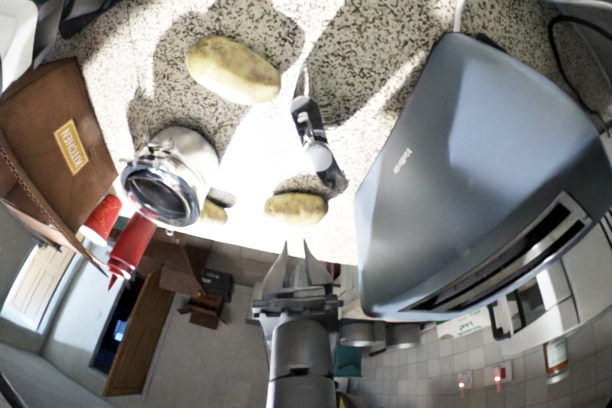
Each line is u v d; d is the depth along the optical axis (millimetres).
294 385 134
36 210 322
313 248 473
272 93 213
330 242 446
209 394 2196
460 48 117
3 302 1460
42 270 2671
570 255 110
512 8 94
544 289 136
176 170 249
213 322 2829
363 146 276
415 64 187
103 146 348
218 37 187
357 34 182
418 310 179
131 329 1974
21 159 185
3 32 56
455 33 130
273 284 211
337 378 1565
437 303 172
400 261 165
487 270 125
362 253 241
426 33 159
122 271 331
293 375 148
